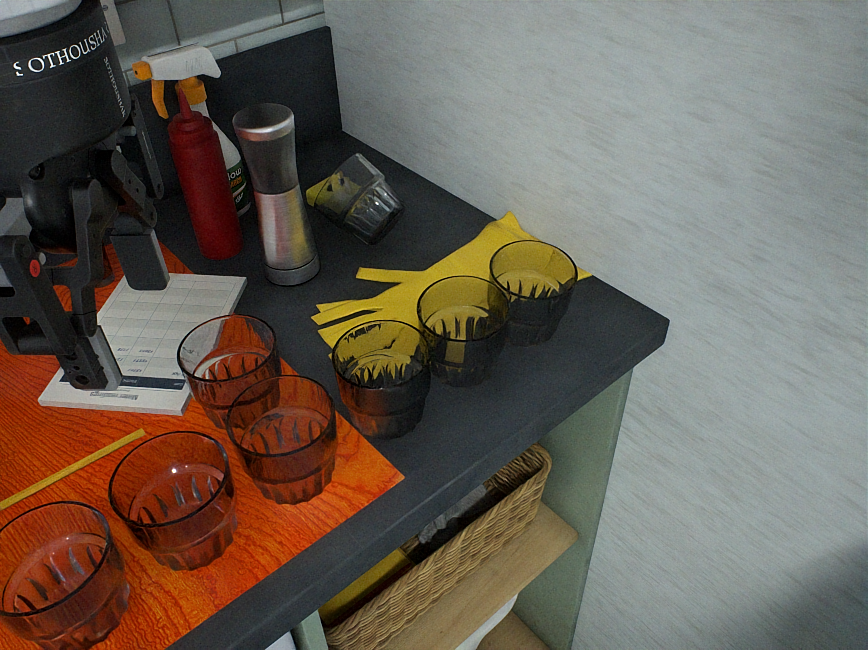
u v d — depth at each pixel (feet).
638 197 2.488
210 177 2.719
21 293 0.927
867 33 1.727
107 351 1.126
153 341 2.566
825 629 2.754
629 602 3.764
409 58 3.097
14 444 2.268
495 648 4.653
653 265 2.578
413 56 3.070
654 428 2.979
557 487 3.658
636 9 2.165
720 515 2.914
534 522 3.751
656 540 3.329
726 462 2.750
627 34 2.228
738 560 2.956
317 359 2.520
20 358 2.558
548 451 3.566
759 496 2.699
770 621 2.977
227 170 3.029
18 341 0.995
